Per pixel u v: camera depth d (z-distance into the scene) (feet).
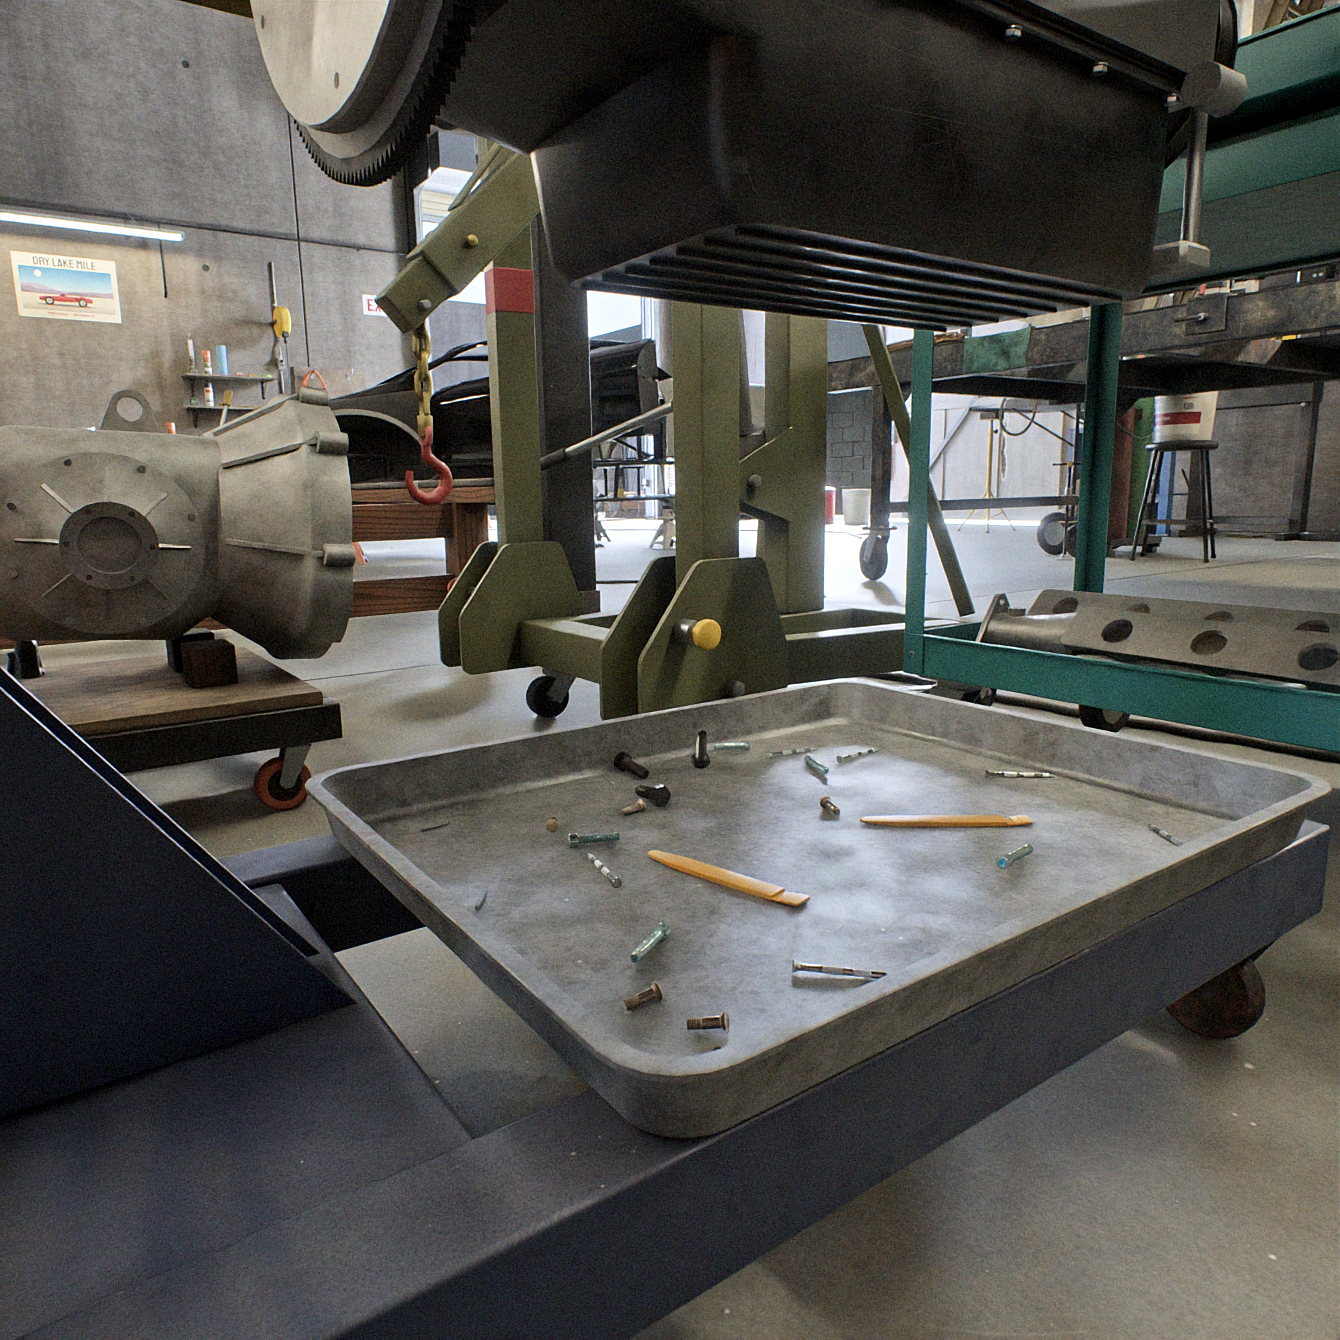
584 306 8.023
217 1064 1.460
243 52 30.074
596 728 2.844
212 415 30.994
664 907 1.918
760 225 1.625
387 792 2.483
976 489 32.220
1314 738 3.177
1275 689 3.245
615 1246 1.175
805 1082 1.319
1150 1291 1.686
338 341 32.925
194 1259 1.088
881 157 1.705
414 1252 1.072
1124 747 2.597
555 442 8.043
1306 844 2.253
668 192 1.672
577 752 2.804
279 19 1.685
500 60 1.657
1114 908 1.727
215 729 3.980
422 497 4.759
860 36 1.626
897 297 2.247
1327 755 4.781
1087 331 10.747
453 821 2.438
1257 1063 2.336
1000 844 2.220
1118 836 2.257
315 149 1.769
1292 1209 1.869
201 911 1.432
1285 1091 2.228
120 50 28.240
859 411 42.224
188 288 30.104
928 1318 1.640
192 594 4.293
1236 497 24.752
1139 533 16.600
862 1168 1.439
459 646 6.255
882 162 1.709
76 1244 1.113
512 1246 1.087
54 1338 0.970
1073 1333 1.606
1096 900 1.613
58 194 27.865
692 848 2.228
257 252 31.091
